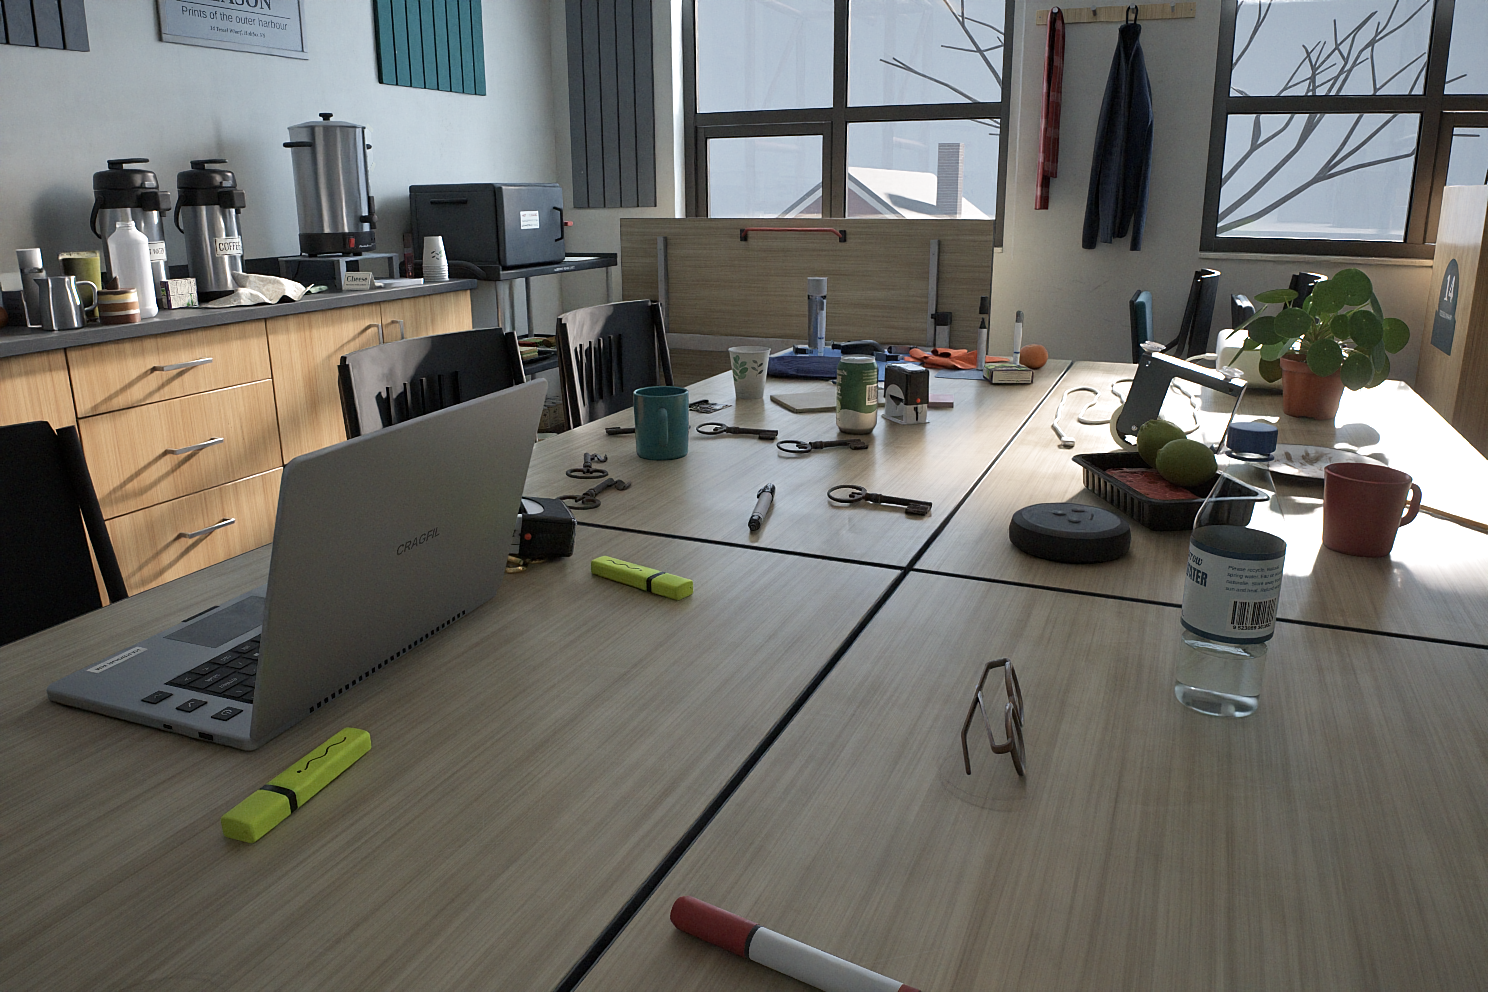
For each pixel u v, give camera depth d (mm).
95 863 588
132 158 2474
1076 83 3634
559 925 542
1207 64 3447
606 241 4582
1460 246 2905
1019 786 668
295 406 2748
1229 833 612
